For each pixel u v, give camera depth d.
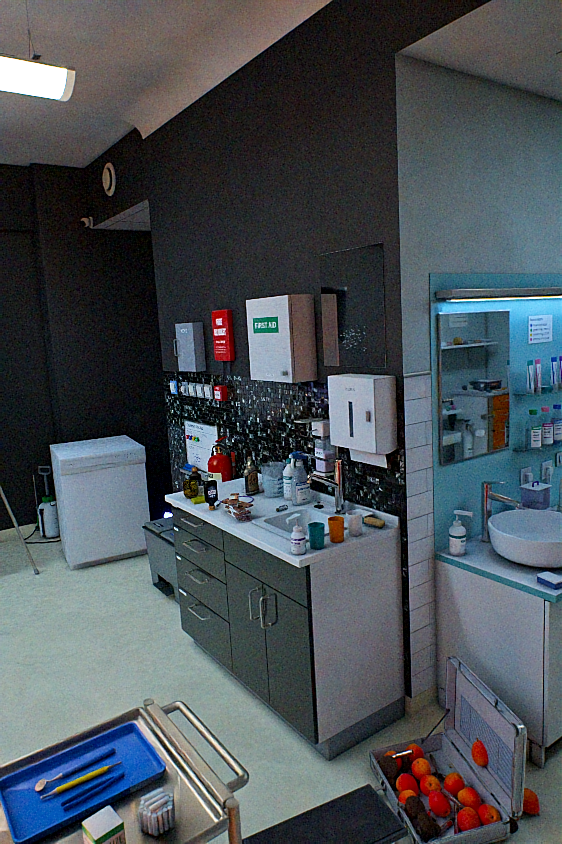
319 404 2.839
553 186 2.853
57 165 4.932
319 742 2.339
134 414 5.511
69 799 1.150
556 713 2.264
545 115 2.766
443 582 2.565
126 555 4.650
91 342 5.224
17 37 2.805
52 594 4.065
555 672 2.232
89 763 1.244
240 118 3.070
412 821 2.062
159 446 5.683
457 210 2.476
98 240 5.179
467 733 2.293
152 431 5.628
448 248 2.465
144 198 4.151
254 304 2.920
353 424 2.466
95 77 3.288
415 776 2.211
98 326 5.246
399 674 2.577
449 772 2.267
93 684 2.992
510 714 1.997
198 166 3.484
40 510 5.144
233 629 2.772
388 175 2.305
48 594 4.069
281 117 2.795
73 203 5.032
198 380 3.836
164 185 3.874
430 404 2.484
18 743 2.586
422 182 2.344
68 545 4.404
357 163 2.432
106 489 4.446
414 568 2.519
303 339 2.763
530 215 2.769
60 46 2.915
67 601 3.945
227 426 3.601
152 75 3.303
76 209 5.050
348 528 2.413
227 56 3.024
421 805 2.048
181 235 3.772
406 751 2.246
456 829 1.993
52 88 2.236
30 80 2.175
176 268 3.890
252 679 2.682
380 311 2.429
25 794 1.178
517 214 2.712
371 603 2.437
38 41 2.853
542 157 2.782
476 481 2.706
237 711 2.720
